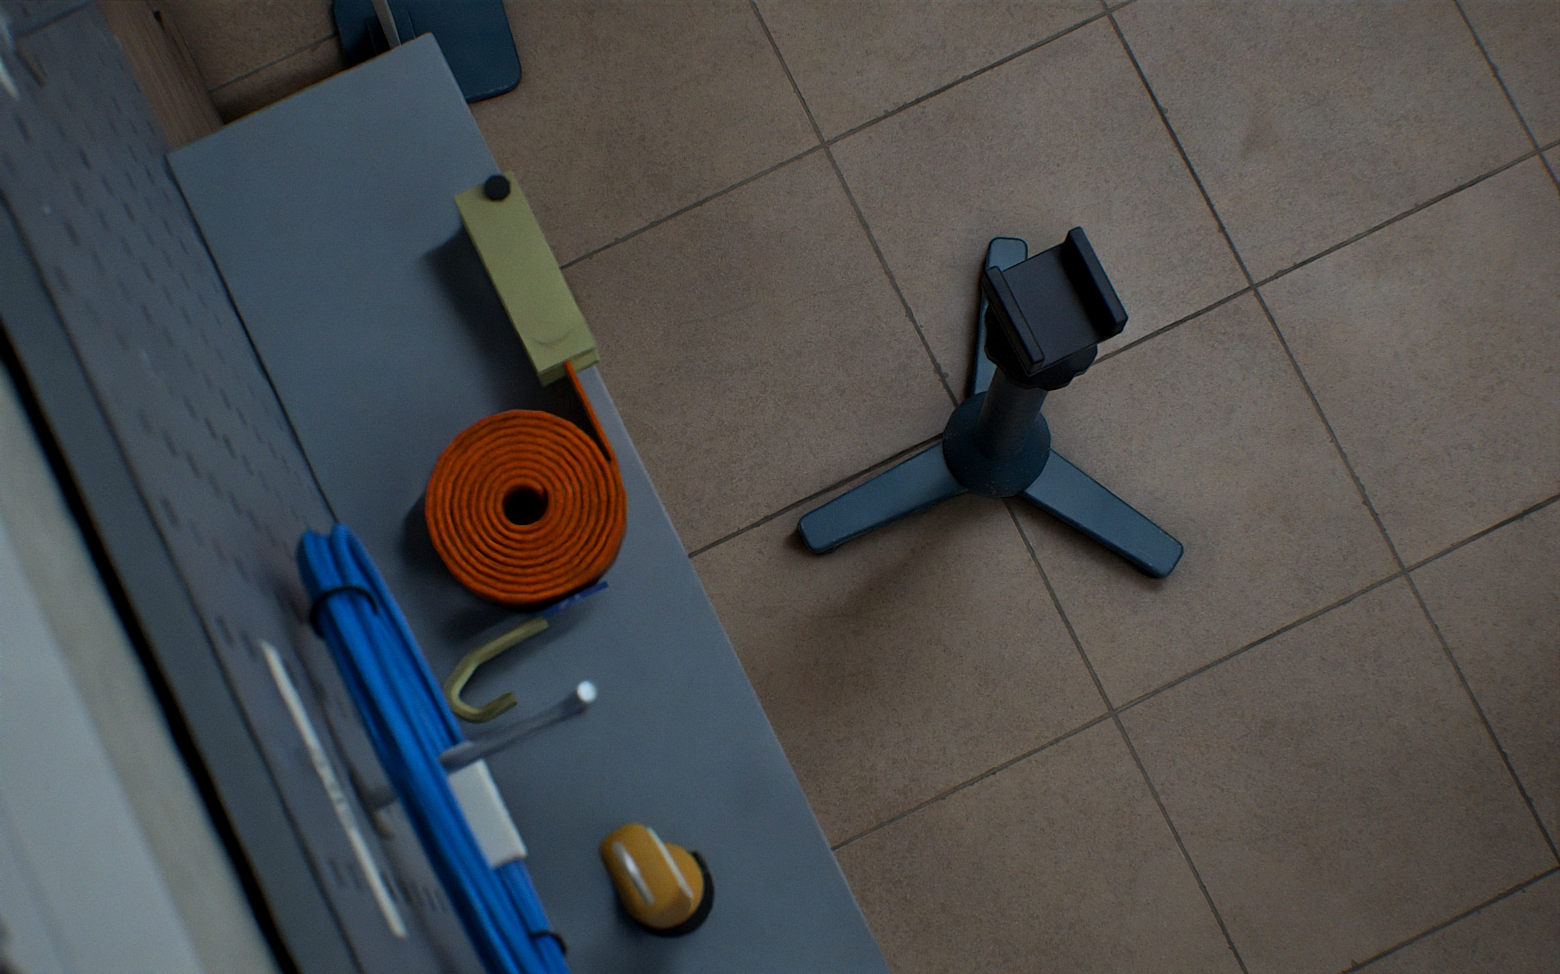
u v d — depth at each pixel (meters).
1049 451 2.757
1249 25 2.879
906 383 2.819
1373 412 2.815
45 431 0.844
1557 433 2.811
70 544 0.793
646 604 1.473
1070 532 2.795
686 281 2.835
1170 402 2.816
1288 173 2.854
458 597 1.473
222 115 2.863
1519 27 2.879
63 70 1.194
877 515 2.757
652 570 1.476
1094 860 2.743
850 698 2.768
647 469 2.805
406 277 1.501
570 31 2.877
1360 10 2.882
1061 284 2.213
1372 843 2.746
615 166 2.855
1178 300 2.833
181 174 1.510
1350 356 2.824
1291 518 2.797
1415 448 2.809
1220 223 2.846
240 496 1.075
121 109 1.399
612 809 1.456
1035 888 2.739
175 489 0.889
